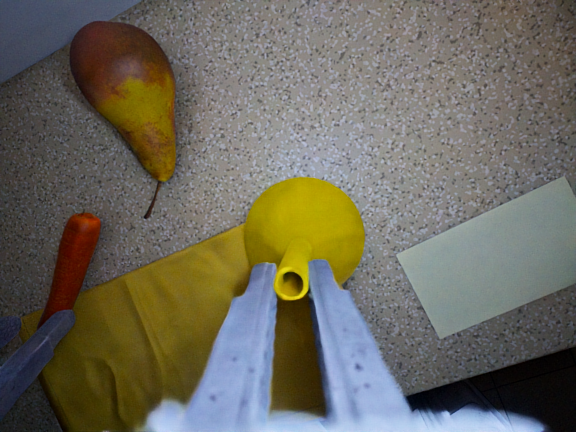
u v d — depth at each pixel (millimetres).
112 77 167
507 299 210
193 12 221
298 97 217
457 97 203
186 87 227
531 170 201
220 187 231
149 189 239
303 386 234
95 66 163
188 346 244
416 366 224
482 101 201
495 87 200
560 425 1075
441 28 201
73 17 218
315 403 234
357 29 207
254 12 215
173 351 247
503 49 197
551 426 1080
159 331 247
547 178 201
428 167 210
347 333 68
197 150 230
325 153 218
